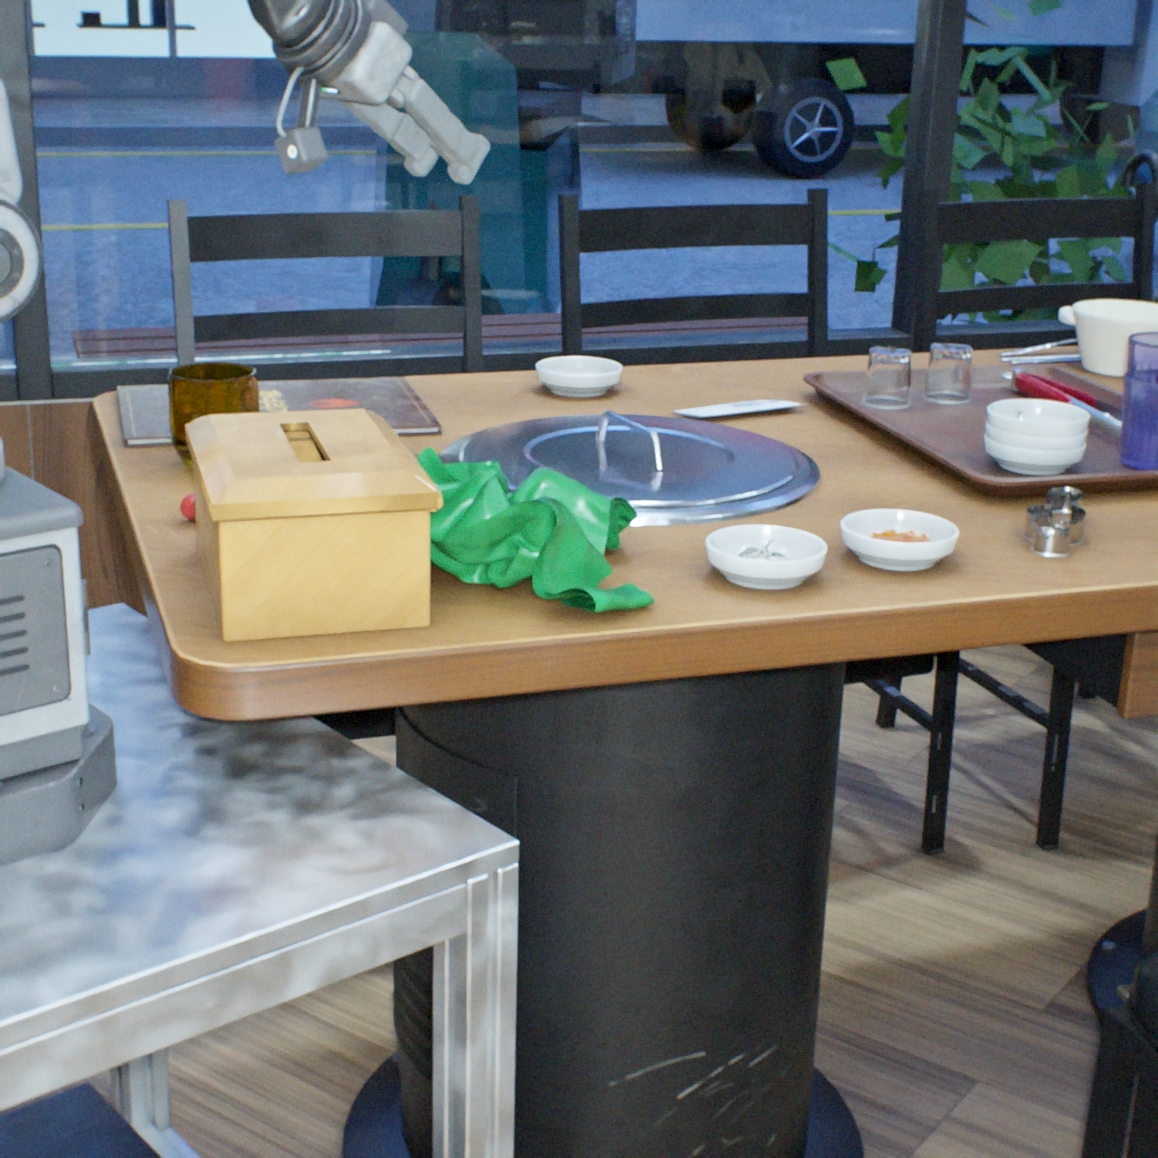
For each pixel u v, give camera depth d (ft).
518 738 5.135
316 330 8.177
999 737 9.650
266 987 3.526
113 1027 3.322
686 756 5.102
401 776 4.127
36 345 9.085
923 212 8.865
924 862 8.308
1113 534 5.011
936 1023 7.068
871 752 9.426
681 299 8.692
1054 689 8.254
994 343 10.767
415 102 4.130
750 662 4.332
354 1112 6.354
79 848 3.765
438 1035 4.005
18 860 3.706
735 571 4.479
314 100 4.062
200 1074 6.624
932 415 6.191
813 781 5.428
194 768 4.137
